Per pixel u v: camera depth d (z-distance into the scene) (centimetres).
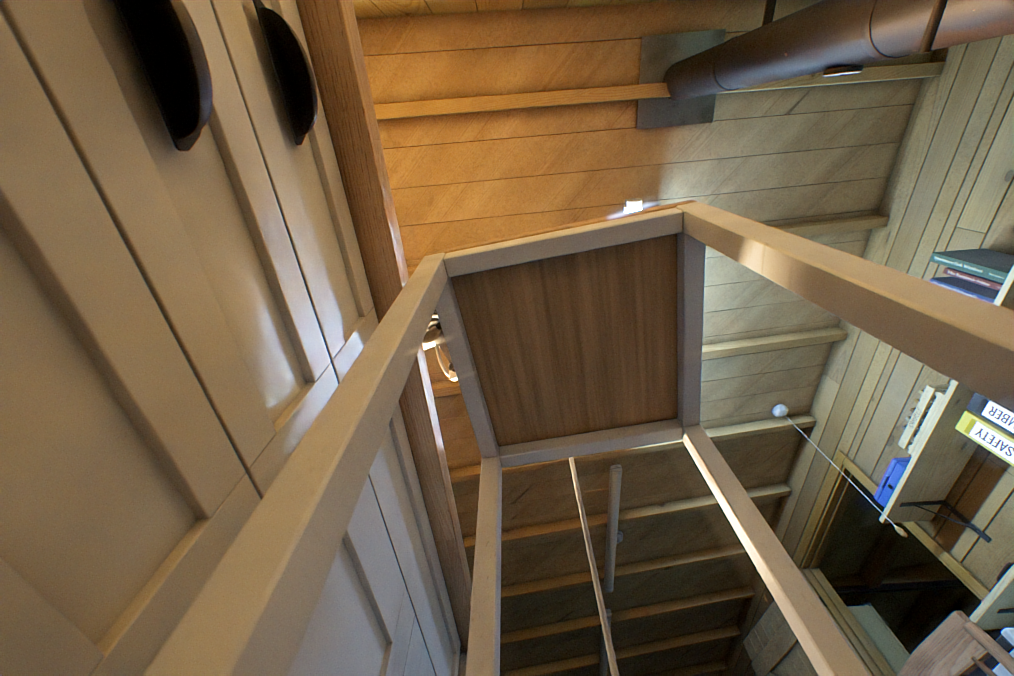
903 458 168.4
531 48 140.6
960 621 89.0
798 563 261.5
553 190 163.5
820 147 170.5
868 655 216.7
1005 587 125.1
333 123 41.8
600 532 268.6
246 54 29.0
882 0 62.1
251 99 29.2
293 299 32.8
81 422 17.2
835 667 30.0
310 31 38.2
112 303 18.1
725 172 169.8
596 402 55.6
